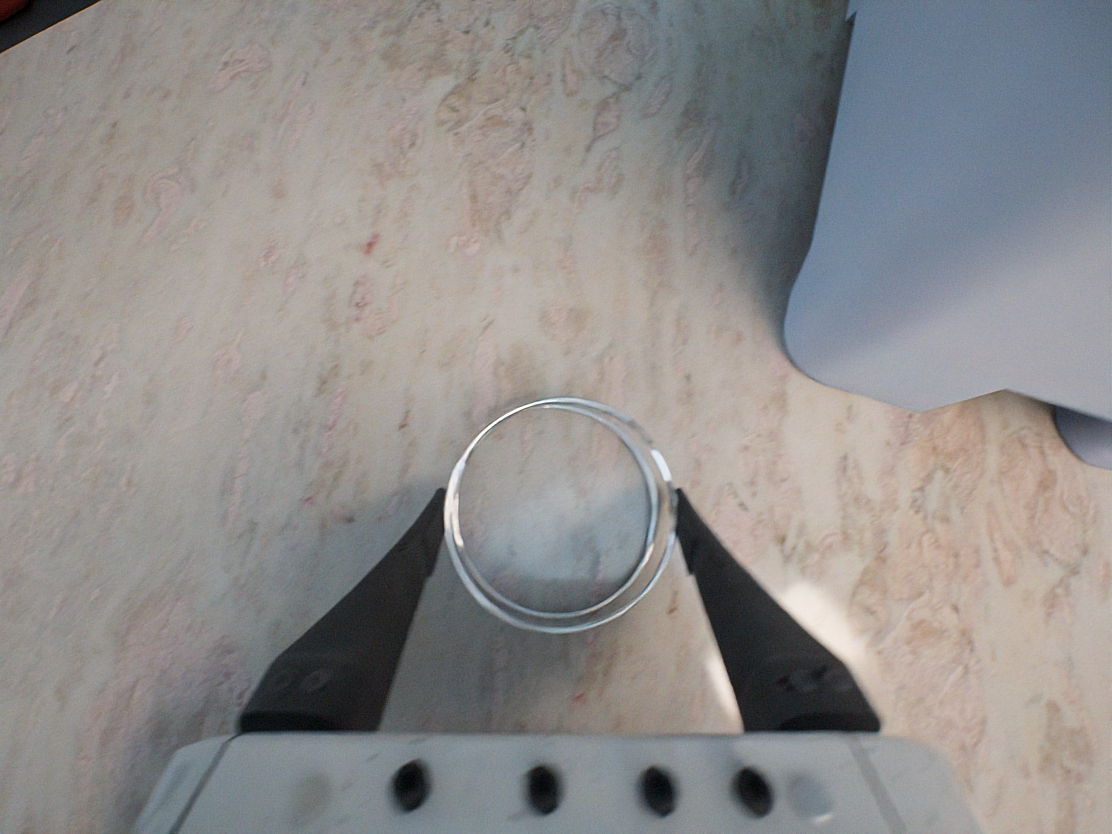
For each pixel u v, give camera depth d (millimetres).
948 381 152
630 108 222
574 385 189
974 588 172
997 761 158
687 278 201
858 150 160
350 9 236
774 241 205
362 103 222
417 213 208
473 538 175
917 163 114
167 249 203
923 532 177
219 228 206
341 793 67
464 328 195
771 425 186
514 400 188
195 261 202
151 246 203
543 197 210
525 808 66
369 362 191
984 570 173
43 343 193
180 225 206
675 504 156
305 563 173
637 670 165
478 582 168
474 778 69
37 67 227
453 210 208
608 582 172
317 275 200
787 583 172
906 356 145
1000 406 188
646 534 176
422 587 137
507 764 71
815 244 180
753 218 208
